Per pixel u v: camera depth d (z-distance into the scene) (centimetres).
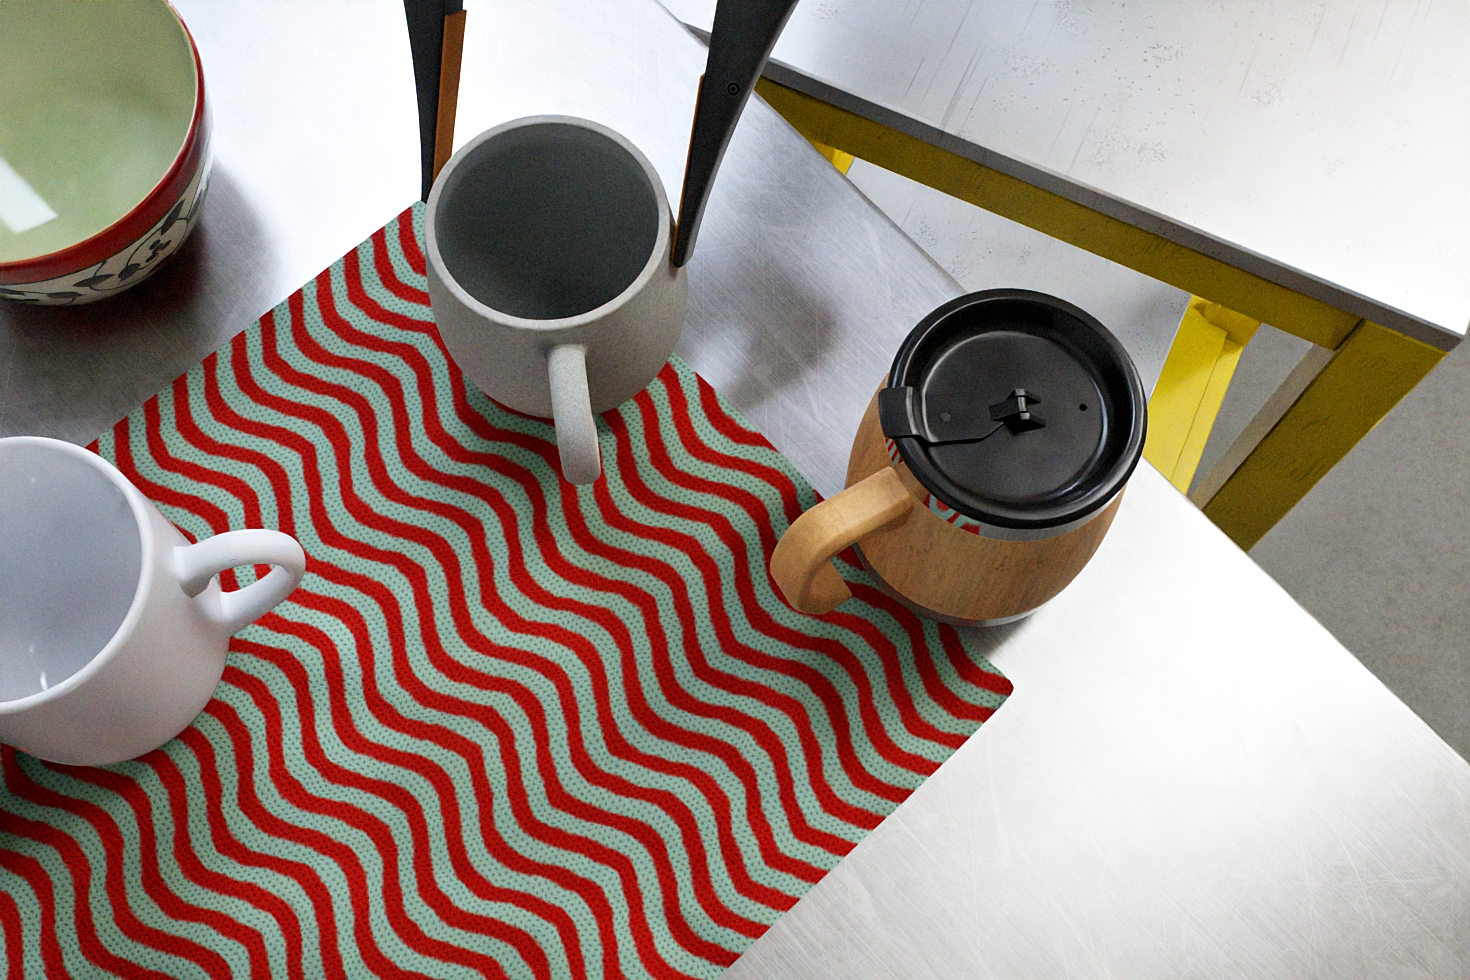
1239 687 55.3
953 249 126.7
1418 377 71.8
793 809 53.5
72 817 52.9
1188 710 55.0
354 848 52.7
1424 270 68.9
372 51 63.4
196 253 60.2
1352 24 73.1
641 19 64.2
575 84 63.1
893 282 60.4
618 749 54.0
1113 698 55.1
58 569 53.9
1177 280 73.6
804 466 57.8
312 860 52.5
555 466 57.5
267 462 57.2
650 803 53.4
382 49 63.4
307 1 64.1
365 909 52.1
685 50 63.7
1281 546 152.9
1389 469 155.9
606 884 52.5
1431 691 148.4
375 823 53.0
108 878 52.2
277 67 63.0
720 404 58.4
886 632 55.6
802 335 59.6
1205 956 52.2
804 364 59.2
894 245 60.9
